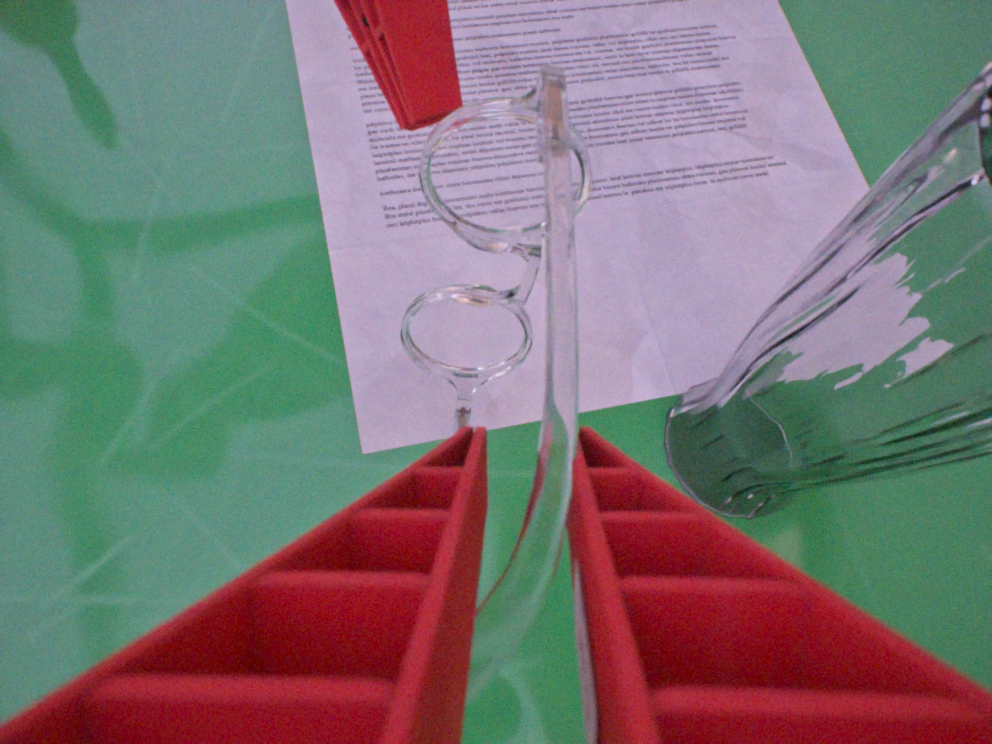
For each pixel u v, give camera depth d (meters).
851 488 0.316
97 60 0.363
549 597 0.285
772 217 0.368
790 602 0.060
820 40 0.420
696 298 0.345
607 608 0.056
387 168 0.356
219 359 0.309
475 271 0.338
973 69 0.423
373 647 0.063
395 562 0.079
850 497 0.314
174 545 0.278
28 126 0.344
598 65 0.396
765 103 0.397
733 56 0.408
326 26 0.387
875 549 0.306
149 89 0.359
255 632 0.063
